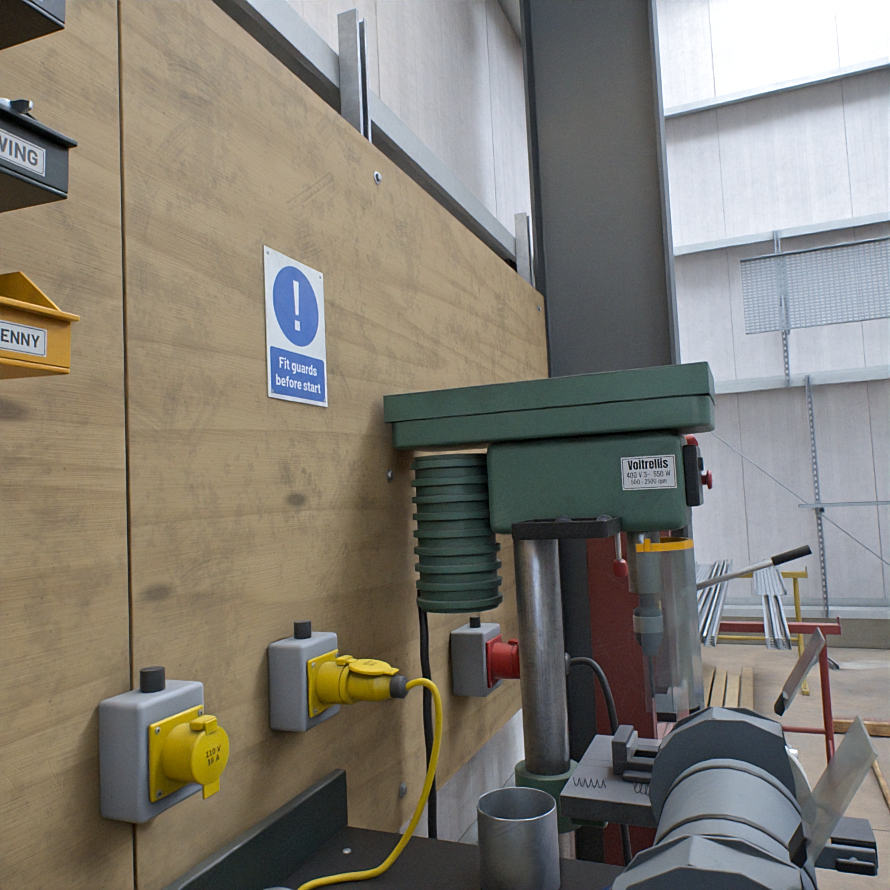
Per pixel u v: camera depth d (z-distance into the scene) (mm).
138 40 822
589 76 2636
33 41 695
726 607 6285
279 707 946
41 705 656
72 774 680
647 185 2541
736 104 6565
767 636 2727
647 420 1105
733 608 6219
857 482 6075
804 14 6381
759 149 6475
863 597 6023
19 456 653
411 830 910
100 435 736
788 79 6223
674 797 680
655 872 503
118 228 776
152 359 808
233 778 883
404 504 1369
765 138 6460
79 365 719
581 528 1031
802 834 468
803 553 2066
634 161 2562
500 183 2992
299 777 1006
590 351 2593
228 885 822
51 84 711
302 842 956
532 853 839
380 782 1213
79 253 728
